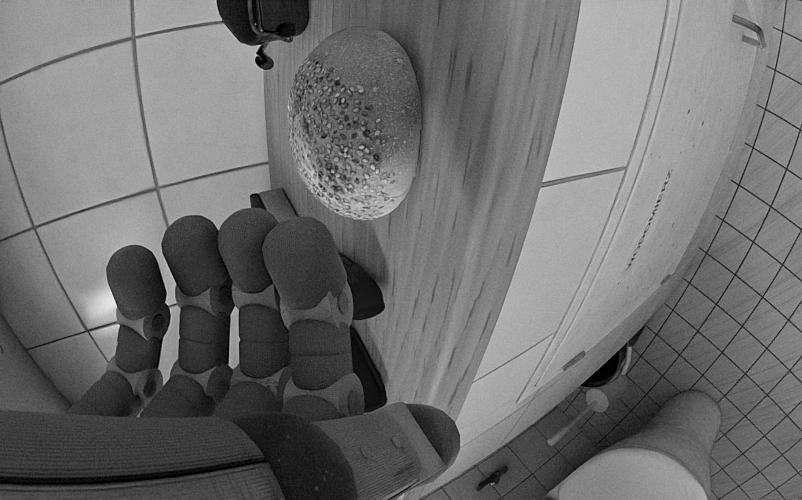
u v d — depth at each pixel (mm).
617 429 1078
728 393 684
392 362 202
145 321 82
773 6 313
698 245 688
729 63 228
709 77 206
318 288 84
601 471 643
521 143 99
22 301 259
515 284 191
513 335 232
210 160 327
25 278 253
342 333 87
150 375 85
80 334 327
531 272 194
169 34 236
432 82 109
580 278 247
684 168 268
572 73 123
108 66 219
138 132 269
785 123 436
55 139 219
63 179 242
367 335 226
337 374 83
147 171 294
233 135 327
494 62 85
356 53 103
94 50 203
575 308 271
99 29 194
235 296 95
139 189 298
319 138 113
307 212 271
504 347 235
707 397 734
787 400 503
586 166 166
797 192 452
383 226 167
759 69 379
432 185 126
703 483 453
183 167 315
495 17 79
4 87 158
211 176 338
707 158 317
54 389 321
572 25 83
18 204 218
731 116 322
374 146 109
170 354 421
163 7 218
